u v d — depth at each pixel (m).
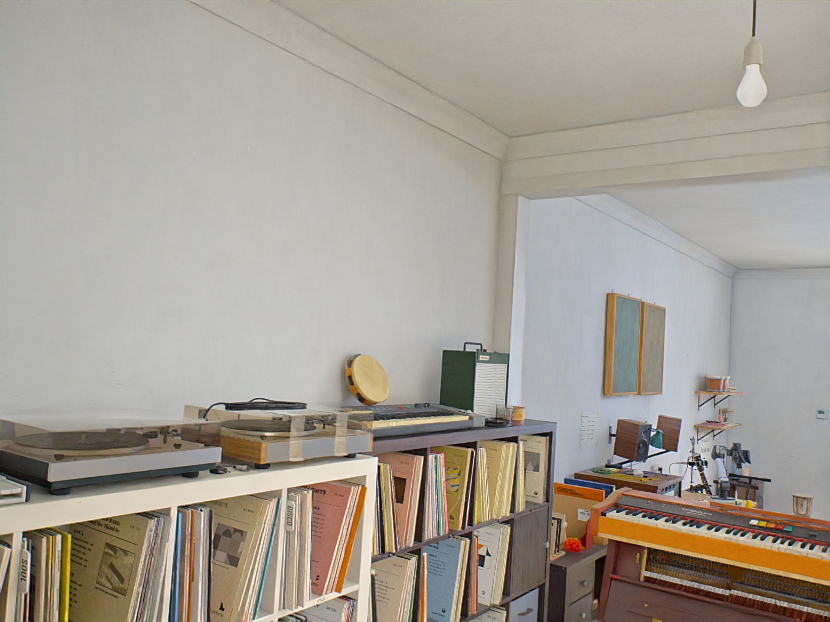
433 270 3.372
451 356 3.192
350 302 2.896
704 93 3.010
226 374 2.394
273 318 2.561
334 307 2.820
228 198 2.391
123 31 2.075
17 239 1.844
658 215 5.531
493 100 3.249
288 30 2.556
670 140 3.351
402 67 2.933
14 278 1.839
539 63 2.808
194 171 2.280
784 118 3.058
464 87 3.111
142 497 1.590
